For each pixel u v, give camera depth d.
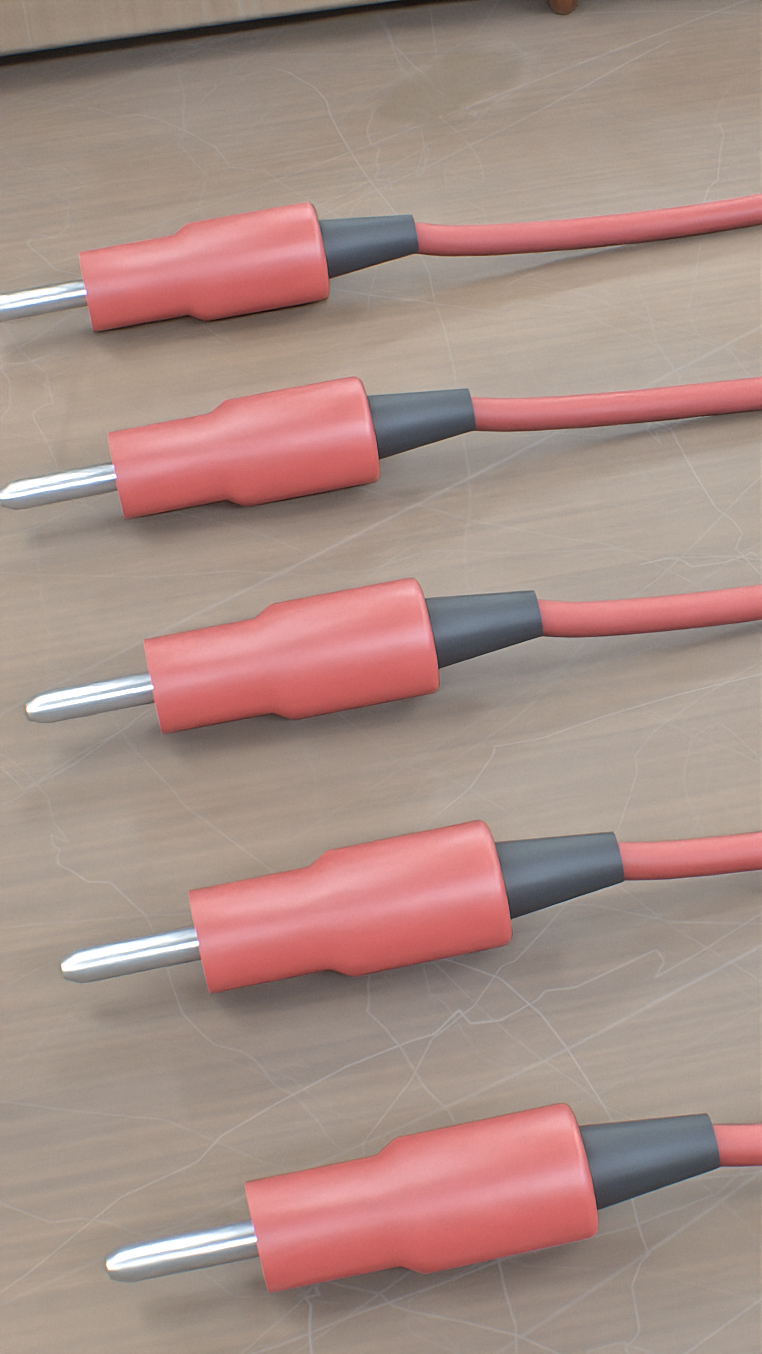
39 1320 0.266
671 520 0.351
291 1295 0.269
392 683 0.321
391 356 0.375
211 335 0.378
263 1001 0.295
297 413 0.346
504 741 0.323
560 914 0.304
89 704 0.318
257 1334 0.265
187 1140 0.282
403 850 0.294
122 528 0.350
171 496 0.345
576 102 0.419
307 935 0.290
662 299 0.384
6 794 0.317
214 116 0.417
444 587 0.342
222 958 0.289
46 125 0.416
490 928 0.293
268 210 0.377
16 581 0.343
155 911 0.304
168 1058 0.290
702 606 0.332
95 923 0.303
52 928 0.303
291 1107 0.285
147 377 0.372
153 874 0.308
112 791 0.317
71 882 0.307
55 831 0.313
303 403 0.347
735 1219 0.276
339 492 0.355
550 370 0.373
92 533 0.349
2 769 0.320
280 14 0.427
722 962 0.300
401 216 0.381
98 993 0.296
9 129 0.416
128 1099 0.286
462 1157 0.265
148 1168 0.280
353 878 0.291
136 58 0.429
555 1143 0.266
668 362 0.374
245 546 0.348
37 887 0.307
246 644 0.318
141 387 0.370
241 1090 0.287
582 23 0.435
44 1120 0.284
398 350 0.376
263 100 0.420
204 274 0.372
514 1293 0.269
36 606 0.340
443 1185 0.264
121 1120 0.284
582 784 0.318
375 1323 0.266
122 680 0.319
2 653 0.334
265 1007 0.295
